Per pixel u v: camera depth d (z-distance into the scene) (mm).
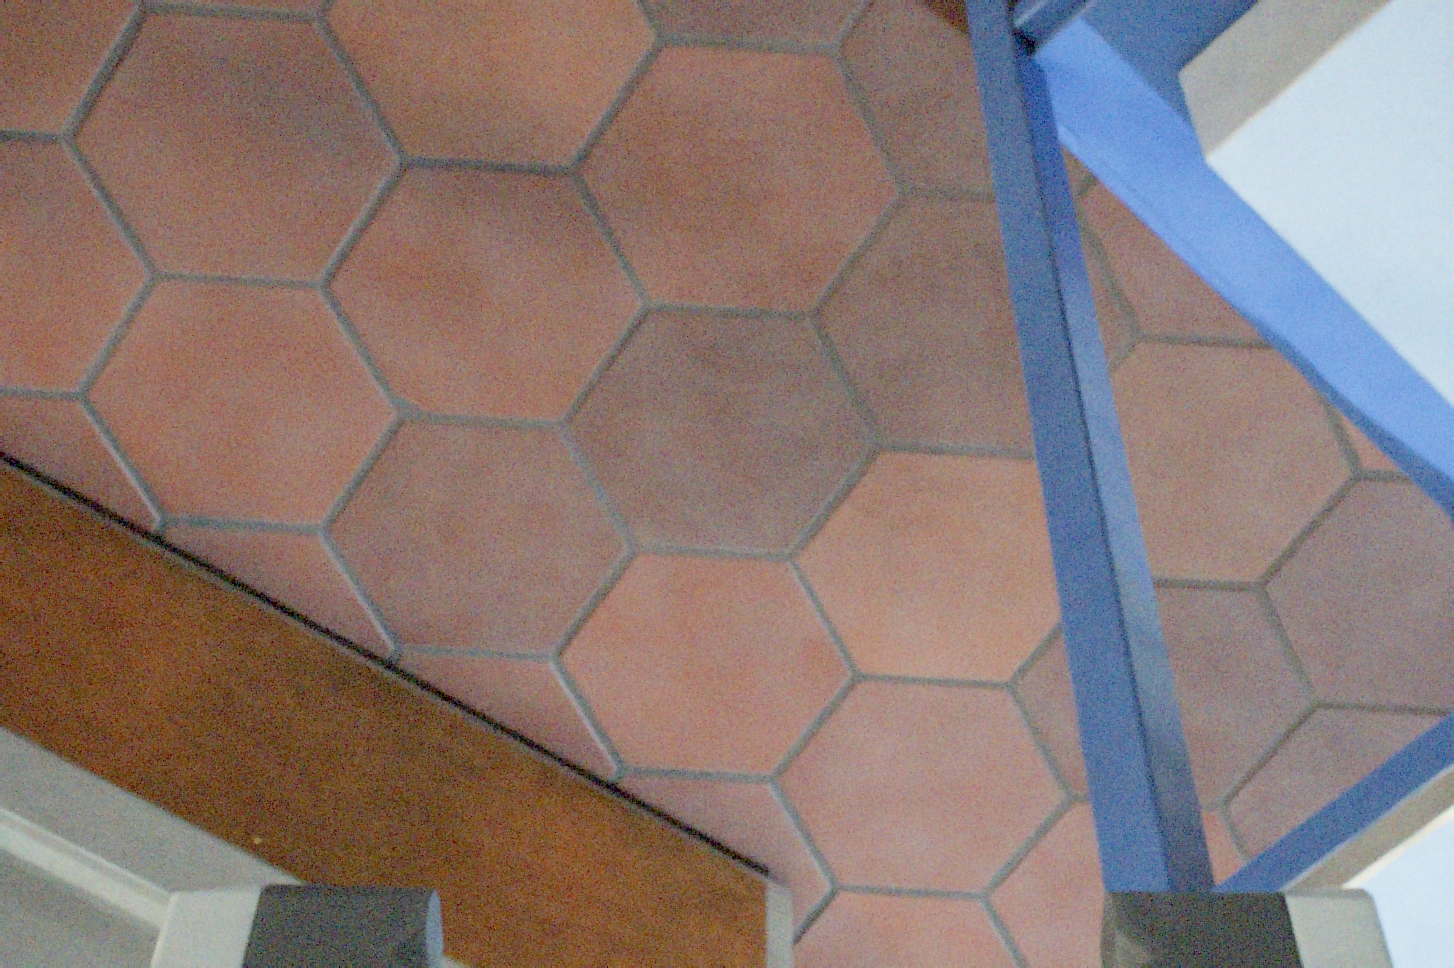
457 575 1797
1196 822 883
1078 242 1230
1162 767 892
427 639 1820
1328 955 160
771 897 1874
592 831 1810
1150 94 1398
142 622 1706
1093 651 954
